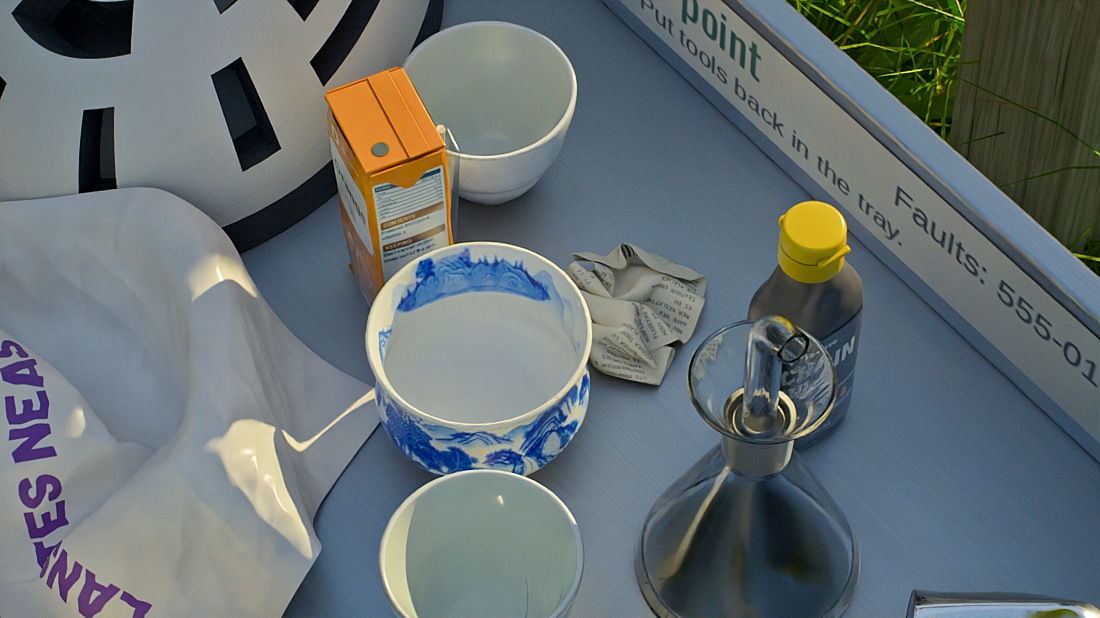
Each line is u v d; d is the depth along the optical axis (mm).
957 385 1111
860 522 1074
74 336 1122
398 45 1171
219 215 1131
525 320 1110
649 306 1132
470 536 1037
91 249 1102
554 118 1148
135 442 1096
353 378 1118
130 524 1035
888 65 2184
